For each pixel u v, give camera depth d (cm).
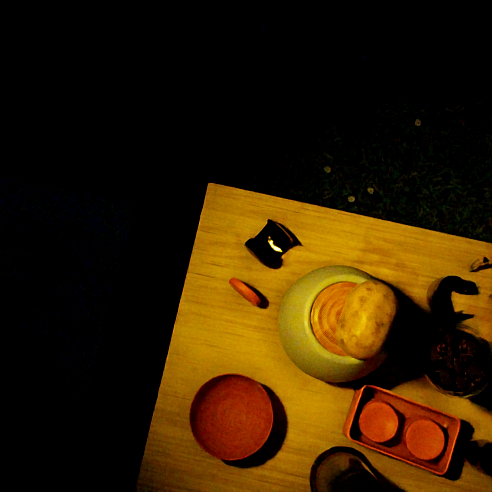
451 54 166.1
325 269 82.2
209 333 91.5
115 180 157.9
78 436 106.4
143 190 157.5
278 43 164.8
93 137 159.9
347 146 160.7
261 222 94.8
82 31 165.4
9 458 104.8
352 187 158.6
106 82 162.8
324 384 90.4
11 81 162.4
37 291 110.2
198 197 157.4
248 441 86.4
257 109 162.2
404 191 158.7
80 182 157.1
